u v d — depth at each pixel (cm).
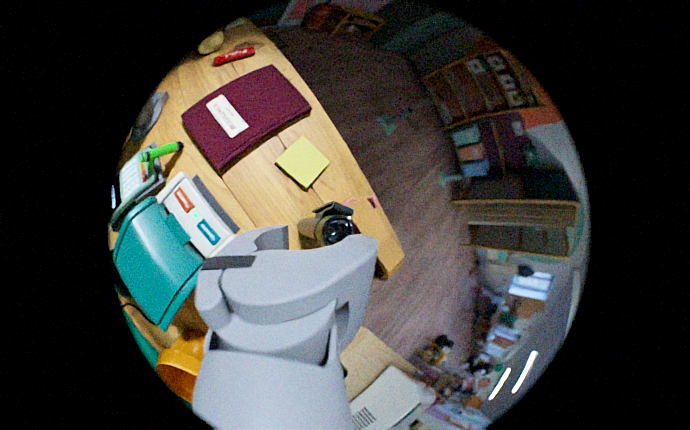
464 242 253.6
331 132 30.2
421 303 187.0
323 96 99.2
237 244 8.3
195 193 14.4
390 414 23.1
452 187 212.4
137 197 9.5
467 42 69.5
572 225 59.5
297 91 23.6
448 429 52.8
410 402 24.3
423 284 183.8
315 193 29.7
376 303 142.1
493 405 163.6
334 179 31.5
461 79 131.2
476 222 194.1
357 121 117.0
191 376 11.1
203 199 15.8
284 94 22.5
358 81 113.9
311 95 26.8
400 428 26.7
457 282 253.5
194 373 8.4
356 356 30.7
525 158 134.5
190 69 9.6
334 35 91.8
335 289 6.6
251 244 8.5
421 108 166.5
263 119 21.5
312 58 87.8
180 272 11.2
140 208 7.6
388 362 37.7
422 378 222.6
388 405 26.0
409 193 155.4
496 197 153.9
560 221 77.5
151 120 8.1
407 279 164.1
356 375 31.4
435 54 123.7
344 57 102.9
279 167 25.6
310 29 73.7
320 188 30.1
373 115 125.4
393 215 144.6
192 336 15.5
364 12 60.3
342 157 32.1
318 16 55.0
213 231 15.9
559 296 133.2
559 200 71.9
